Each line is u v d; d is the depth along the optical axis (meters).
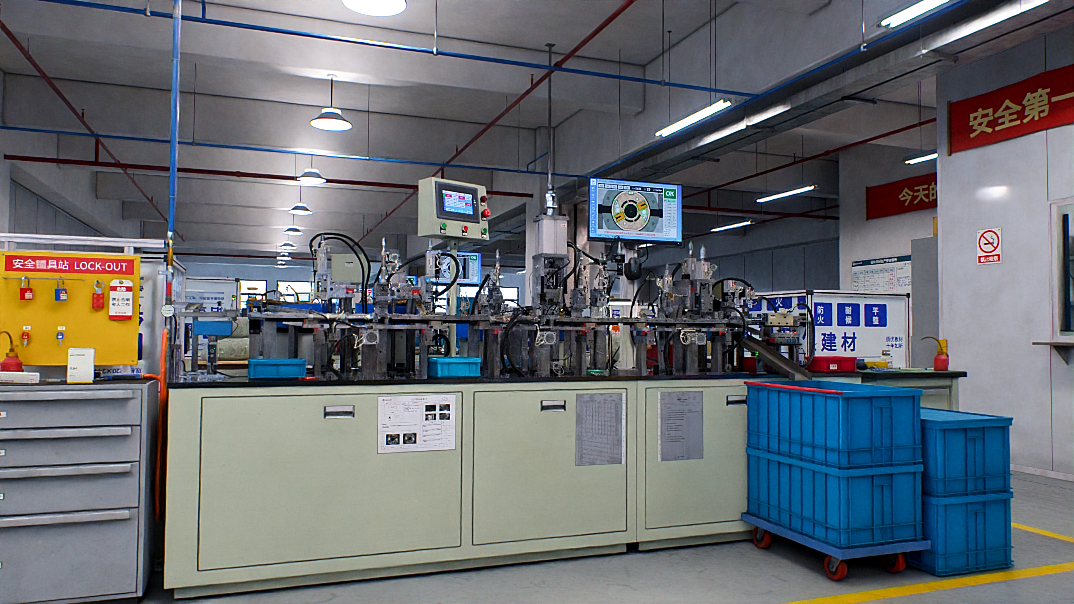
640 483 3.292
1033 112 5.319
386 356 3.199
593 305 3.503
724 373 3.534
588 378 3.218
